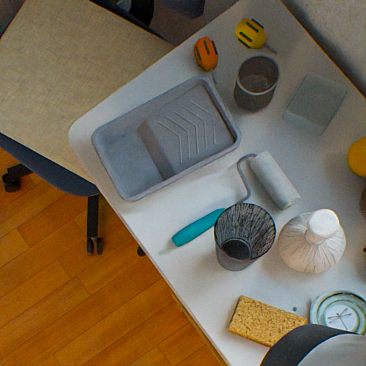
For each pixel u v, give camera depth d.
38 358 1.743
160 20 1.668
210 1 1.332
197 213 0.993
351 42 0.984
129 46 1.365
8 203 1.846
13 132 1.360
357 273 0.948
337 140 0.992
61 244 1.803
